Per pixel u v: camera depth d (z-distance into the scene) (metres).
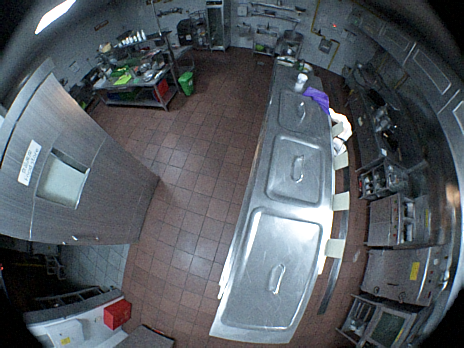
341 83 3.385
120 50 1.941
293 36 2.726
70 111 0.614
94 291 1.297
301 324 1.338
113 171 1.274
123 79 2.217
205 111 2.790
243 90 3.022
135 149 2.503
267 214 0.543
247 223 0.537
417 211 1.053
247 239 0.507
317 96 0.764
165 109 2.732
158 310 1.461
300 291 0.420
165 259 1.818
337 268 1.725
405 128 1.503
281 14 2.530
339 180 2.242
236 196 2.179
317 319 1.337
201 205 2.131
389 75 1.821
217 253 1.875
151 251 1.851
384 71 1.975
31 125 0.296
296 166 0.615
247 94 2.970
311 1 1.803
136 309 1.411
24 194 0.280
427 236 0.669
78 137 0.763
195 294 1.626
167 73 3.100
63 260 1.495
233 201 2.152
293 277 0.446
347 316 1.236
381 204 1.606
